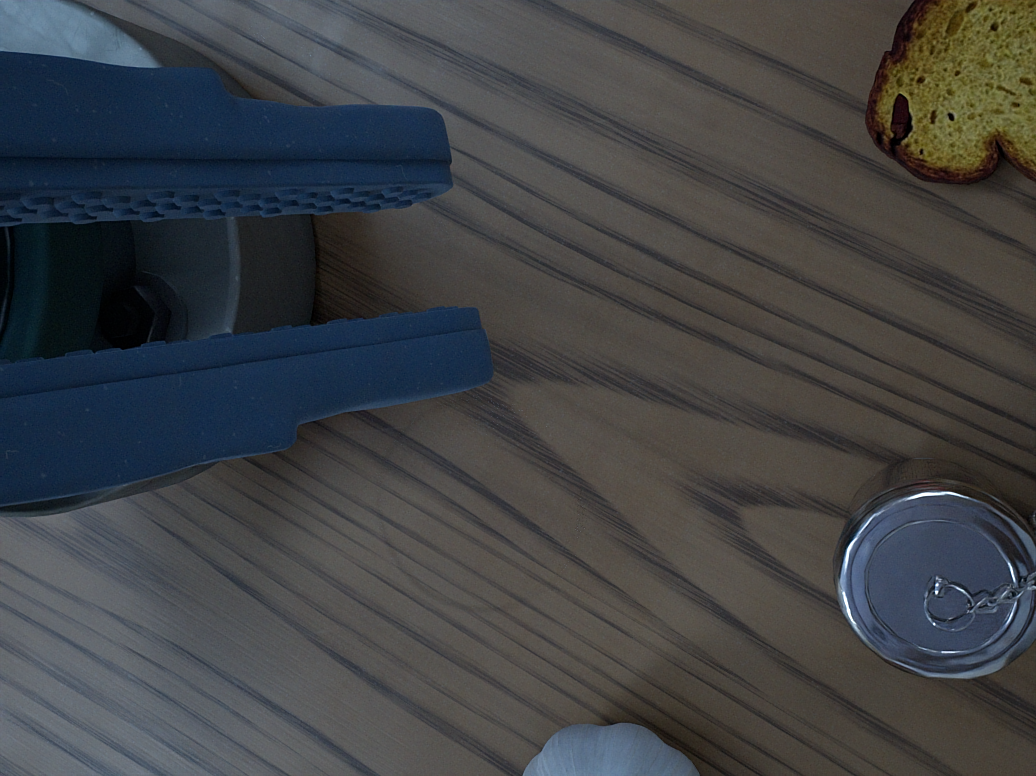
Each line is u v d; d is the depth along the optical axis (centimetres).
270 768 37.1
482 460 34.3
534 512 34.0
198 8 35.9
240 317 31.4
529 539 34.1
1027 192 29.6
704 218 31.9
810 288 31.2
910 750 31.4
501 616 34.5
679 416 32.5
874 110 29.6
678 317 32.3
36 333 26.8
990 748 30.9
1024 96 28.7
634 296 32.6
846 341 31.1
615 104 32.4
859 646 31.6
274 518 36.5
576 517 33.6
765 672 32.4
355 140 14.9
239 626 37.1
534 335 33.6
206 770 37.8
